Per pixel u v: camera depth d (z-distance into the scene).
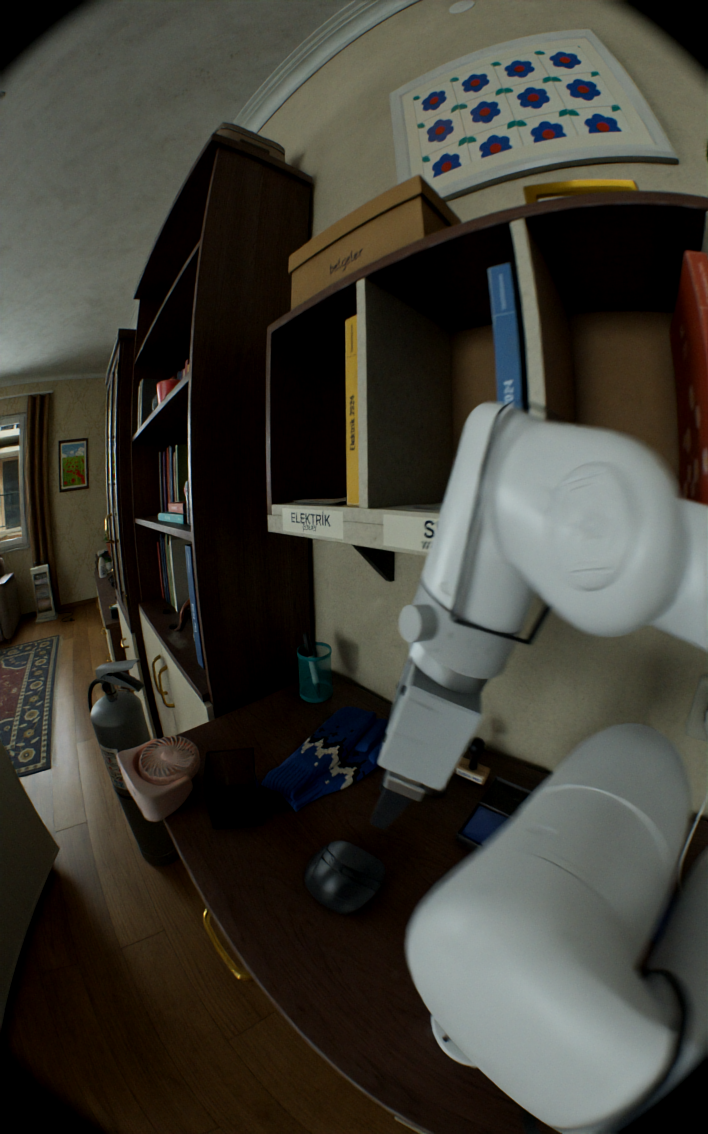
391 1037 0.161
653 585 0.085
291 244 0.709
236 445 0.704
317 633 0.937
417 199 0.318
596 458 0.105
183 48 0.345
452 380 0.554
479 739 0.501
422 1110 0.078
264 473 0.766
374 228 0.372
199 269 0.560
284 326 0.516
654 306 0.274
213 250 0.570
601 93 0.162
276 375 0.557
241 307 0.652
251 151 0.542
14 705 1.537
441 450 0.548
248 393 0.706
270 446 0.570
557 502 0.118
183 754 0.493
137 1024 0.336
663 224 0.139
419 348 0.477
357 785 0.518
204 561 0.682
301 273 0.486
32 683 1.856
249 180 0.577
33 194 0.625
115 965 0.490
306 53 0.531
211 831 0.406
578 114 0.224
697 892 0.054
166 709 1.179
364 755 0.567
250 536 0.759
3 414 2.506
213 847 0.380
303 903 0.317
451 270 0.347
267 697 0.766
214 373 0.638
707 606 0.121
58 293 1.615
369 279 0.383
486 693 0.589
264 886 0.335
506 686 0.558
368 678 0.813
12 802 0.613
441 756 0.203
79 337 2.445
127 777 0.406
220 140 0.474
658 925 0.151
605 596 0.099
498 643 0.185
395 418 0.451
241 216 0.593
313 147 0.692
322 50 0.518
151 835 0.913
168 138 0.814
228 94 0.678
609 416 0.377
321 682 0.827
